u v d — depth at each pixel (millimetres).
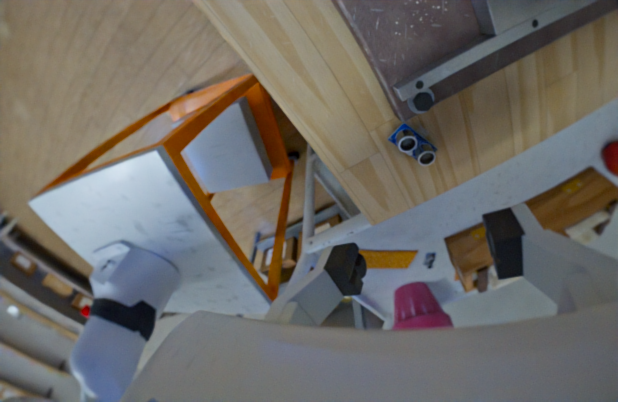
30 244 1856
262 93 751
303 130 182
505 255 55
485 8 94
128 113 975
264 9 125
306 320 75
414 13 111
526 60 134
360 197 228
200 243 344
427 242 402
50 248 1879
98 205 294
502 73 143
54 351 1607
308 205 482
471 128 176
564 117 159
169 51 809
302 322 73
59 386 1452
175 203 289
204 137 748
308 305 83
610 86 130
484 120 170
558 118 161
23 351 1315
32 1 531
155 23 727
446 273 481
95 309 269
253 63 148
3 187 1273
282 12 127
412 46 124
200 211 308
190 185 296
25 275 1627
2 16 517
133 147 1104
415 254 419
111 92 895
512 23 94
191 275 413
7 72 706
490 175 302
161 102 954
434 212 352
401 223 368
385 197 228
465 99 160
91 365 210
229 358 55
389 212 241
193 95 759
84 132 1020
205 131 734
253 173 848
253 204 1377
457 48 122
